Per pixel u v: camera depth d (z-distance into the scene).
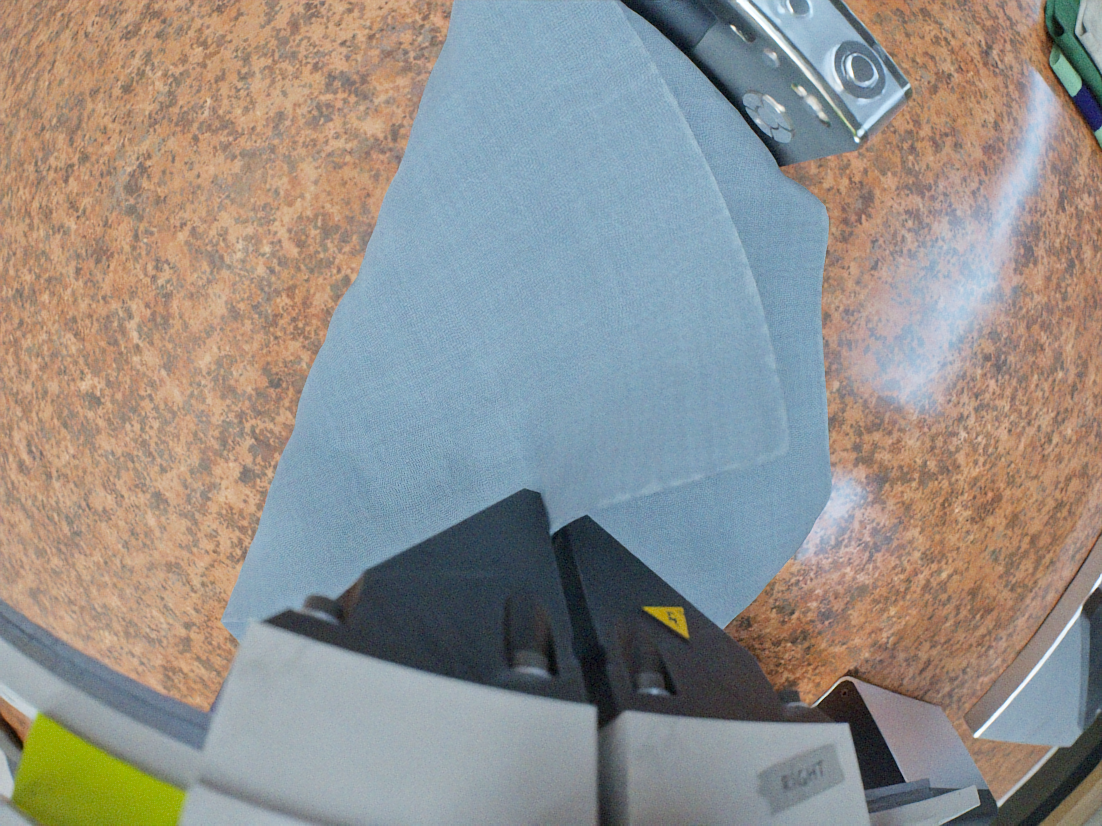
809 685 0.189
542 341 0.125
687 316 0.107
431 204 0.116
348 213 0.135
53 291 0.141
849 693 0.179
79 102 0.118
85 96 0.118
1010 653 0.191
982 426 0.151
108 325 0.146
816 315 0.140
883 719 0.160
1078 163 0.115
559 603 0.083
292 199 0.134
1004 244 0.130
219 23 0.114
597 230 0.114
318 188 0.133
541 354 0.126
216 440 0.158
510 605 0.080
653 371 0.109
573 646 0.086
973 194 0.126
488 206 0.114
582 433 0.116
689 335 0.106
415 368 0.133
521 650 0.075
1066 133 0.111
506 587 0.082
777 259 0.130
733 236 0.102
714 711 0.068
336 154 0.130
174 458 0.161
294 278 0.141
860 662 0.186
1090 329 0.136
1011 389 0.146
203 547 0.173
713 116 0.108
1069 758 0.653
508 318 0.126
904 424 0.152
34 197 0.129
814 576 0.171
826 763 0.062
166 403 0.155
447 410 0.135
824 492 0.152
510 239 0.118
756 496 0.149
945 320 0.140
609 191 0.110
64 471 0.166
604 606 0.087
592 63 0.097
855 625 0.179
